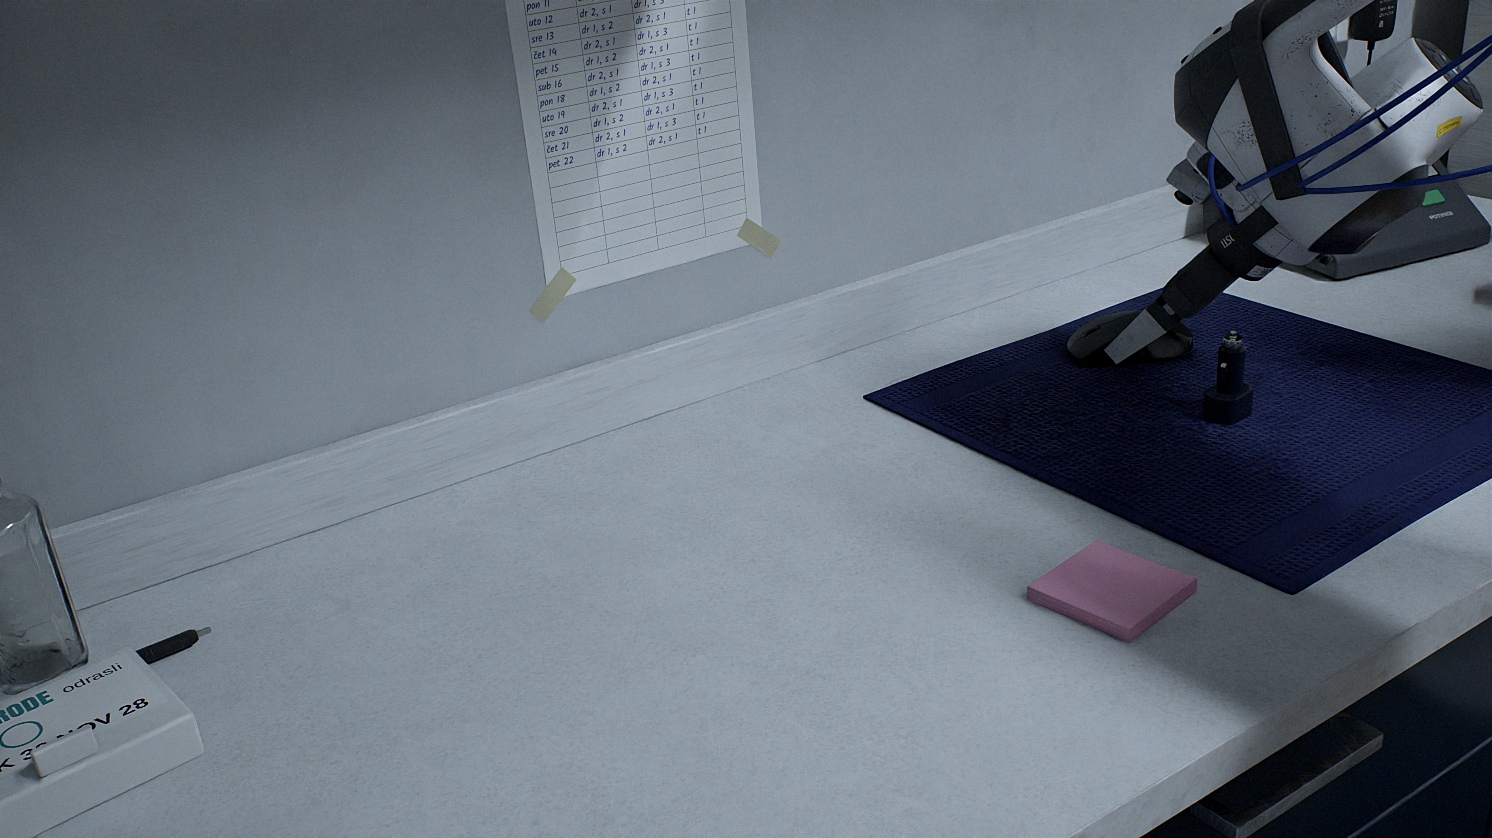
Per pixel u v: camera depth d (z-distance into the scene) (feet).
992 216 4.497
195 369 3.220
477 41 3.354
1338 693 2.650
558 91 3.510
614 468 3.646
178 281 3.138
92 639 3.071
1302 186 3.088
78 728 2.600
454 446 3.594
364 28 3.195
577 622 2.986
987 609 2.913
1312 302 4.332
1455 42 5.651
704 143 3.799
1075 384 3.882
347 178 3.281
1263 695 2.584
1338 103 3.088
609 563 3.202
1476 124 5.317
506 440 3.675
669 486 3.529
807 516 3.334
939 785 2.425
